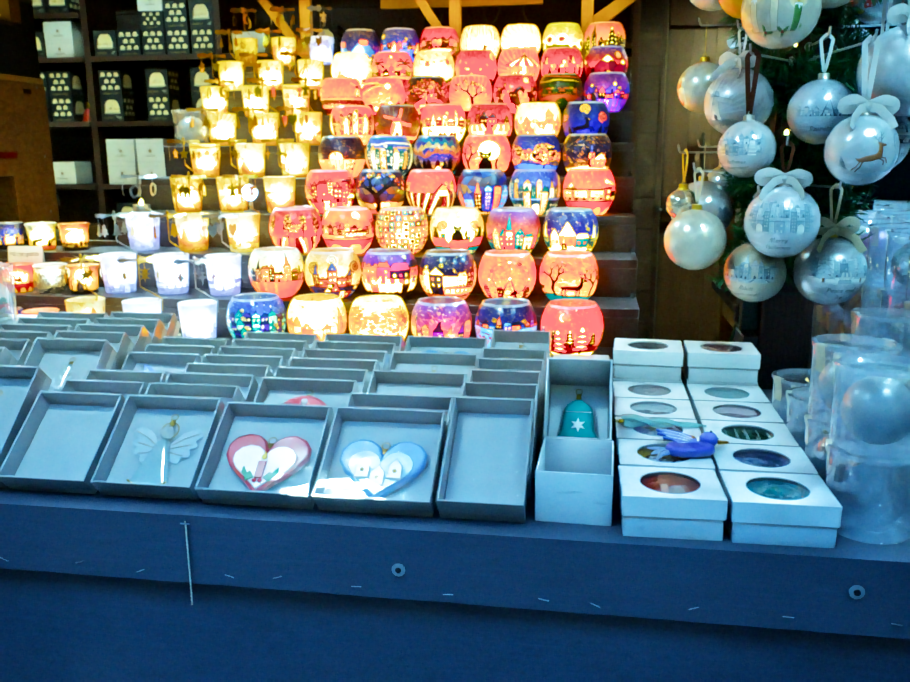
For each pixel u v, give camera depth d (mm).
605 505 874
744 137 1157
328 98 2134
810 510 819
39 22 3718
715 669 867
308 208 1742
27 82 2664
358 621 924
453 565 874
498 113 1964
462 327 1483
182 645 965
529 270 1565
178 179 1885
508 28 2270
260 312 1525
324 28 3502
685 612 845
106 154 3773
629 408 1129
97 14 3677
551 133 1965
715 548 828
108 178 3794
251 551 909
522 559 860
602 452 972
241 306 1525
